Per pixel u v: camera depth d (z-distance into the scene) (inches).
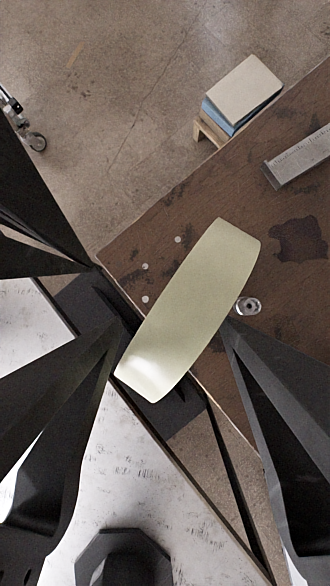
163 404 41.94
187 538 15.74
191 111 55.06
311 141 13.27
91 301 44.13
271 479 2.31
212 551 15.56
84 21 58.75
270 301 13.02
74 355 2.63
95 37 58.23
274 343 2.55
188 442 50.65
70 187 56.34
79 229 55.52
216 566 15.49
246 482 49.22
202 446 50.37
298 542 2.00
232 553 15.46
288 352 2.34
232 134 45.43
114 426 16.57
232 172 13.62
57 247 2.47
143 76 56.56
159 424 41.81
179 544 15.75
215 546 15.57
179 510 15.89
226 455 29.75
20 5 60.53
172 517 15.90
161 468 16.15
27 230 2.38
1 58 60.02
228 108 43.80
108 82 57.20
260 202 13.39
